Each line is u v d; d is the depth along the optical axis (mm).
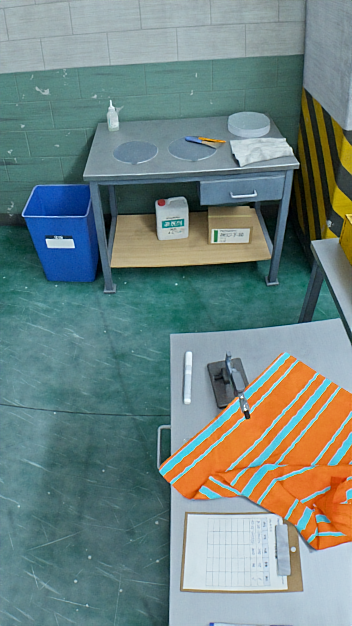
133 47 2313
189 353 920
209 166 1871
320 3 1921
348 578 367
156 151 2057
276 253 2026
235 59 2287
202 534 502
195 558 459
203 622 351
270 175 1848
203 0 2181
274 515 512
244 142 2012
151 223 2520
